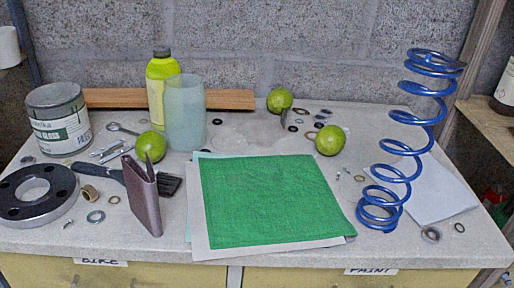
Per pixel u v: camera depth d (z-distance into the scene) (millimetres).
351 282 564
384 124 768
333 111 810
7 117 940
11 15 731
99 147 698
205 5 729
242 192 580
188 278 577
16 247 518
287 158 656
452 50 743
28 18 757
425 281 556
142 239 515
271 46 780
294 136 724
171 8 736
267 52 790
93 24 766
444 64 345
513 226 567
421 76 794
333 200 571
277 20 740
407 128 757
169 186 587
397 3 689
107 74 846
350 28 737
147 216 498
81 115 649
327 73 813
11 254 568
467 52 696
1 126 960
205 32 769
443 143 833
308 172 624
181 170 638
